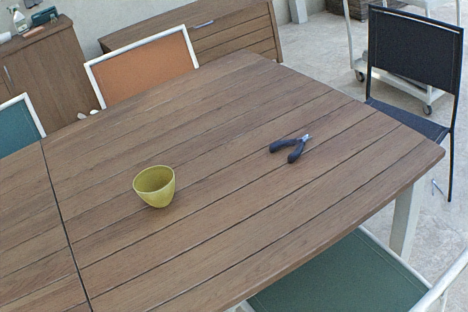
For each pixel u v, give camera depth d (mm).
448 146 1851
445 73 1267
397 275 937
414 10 3571
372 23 1498
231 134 1138
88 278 836
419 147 870
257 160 1011
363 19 3507
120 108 1471
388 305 877
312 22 3792
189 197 968
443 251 1374
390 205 1689
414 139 898
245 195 920
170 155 1134
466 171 1660
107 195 1061
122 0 3177
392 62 1489
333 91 1182
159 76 1804
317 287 998
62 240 961
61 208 1069
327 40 3341
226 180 982
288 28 3792
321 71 2893
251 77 1401
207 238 845
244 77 1410
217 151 1089
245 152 1052
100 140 1315
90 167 1199
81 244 931
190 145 1148
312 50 3236
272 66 1428
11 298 836
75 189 1124
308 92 1215
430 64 1319
